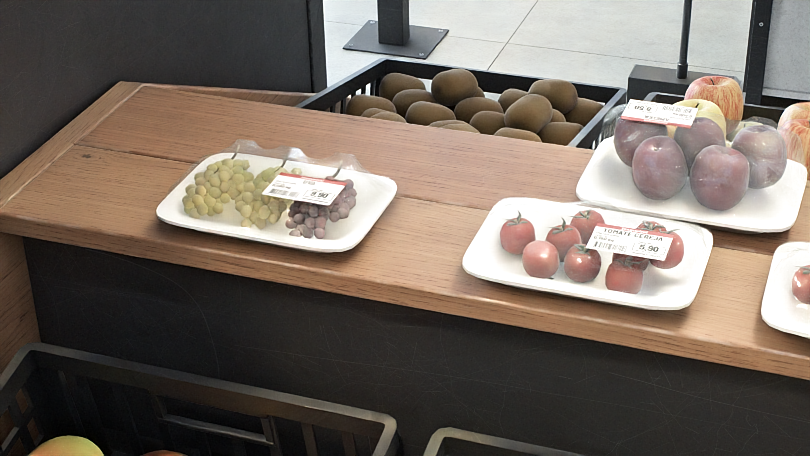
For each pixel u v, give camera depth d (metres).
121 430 1.453
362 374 1.309
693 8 4.520
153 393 1.294
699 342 1.131
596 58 4.218
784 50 3.696
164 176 1.371
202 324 1.345
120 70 1.568
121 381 1.297
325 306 1.284
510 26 4.432
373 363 1.298
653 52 4.245
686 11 3.794
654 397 1.211
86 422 1.465
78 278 1.371
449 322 1.246
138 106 1.501
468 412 1.288
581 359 1.218
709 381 1.185
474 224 1.283
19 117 1.400
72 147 1.426
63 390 1.340
